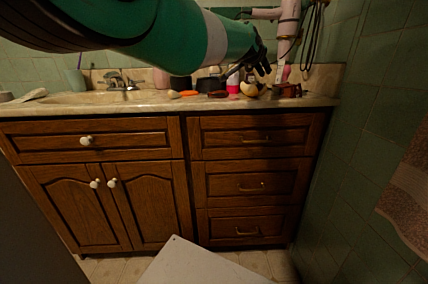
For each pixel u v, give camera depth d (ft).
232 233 2.628
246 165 2.055
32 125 1.739
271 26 2.708
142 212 2.358
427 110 1.025
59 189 2.128
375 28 1.321
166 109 1.684
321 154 2.026
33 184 2.071
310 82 2.119
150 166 2.013
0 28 0.333
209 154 1.967
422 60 1.038
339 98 1.705
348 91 1.598
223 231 2.599
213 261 1.993
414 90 1.088
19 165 1.976
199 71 2.927
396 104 1.193
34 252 0.283
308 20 2.181
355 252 1.592
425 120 0.789
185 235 2.600
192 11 0.540
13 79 2.924
